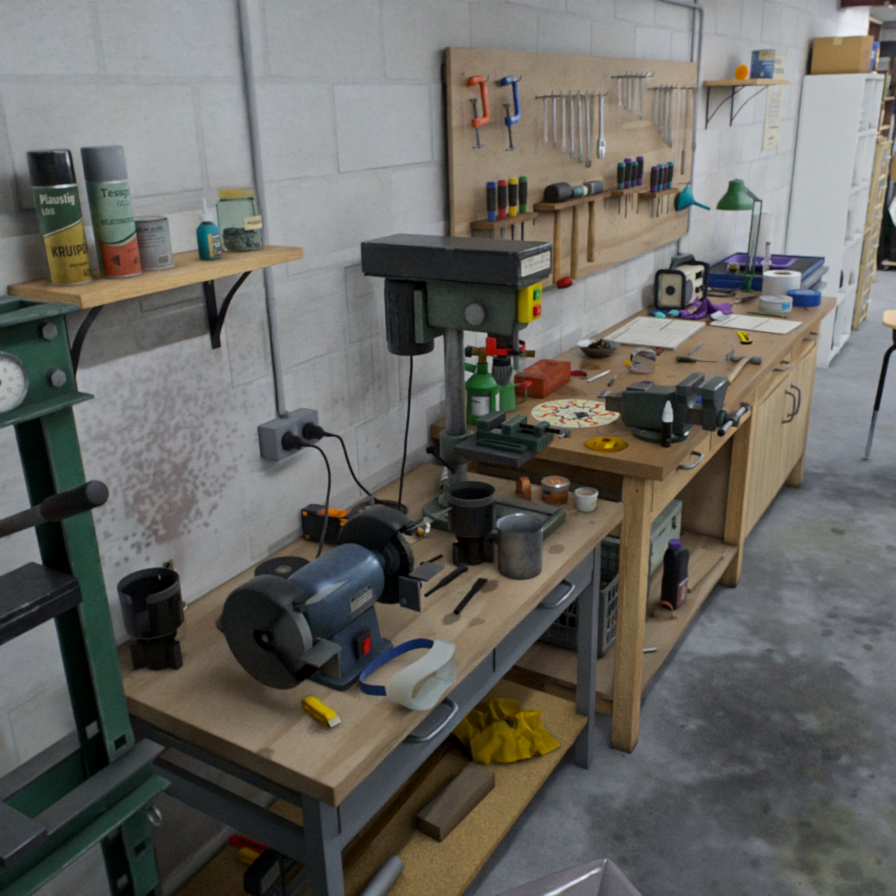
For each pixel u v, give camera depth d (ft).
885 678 9.488
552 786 8.124
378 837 6.839
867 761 8.322
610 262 11.179
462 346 6.809
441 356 8.425
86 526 4.014
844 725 8.802
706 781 8.133
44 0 4.598
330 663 4.908
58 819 4.019
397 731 4.885
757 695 9.276
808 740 8.612
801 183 19.265
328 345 6.986
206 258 5.234
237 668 5.407
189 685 5.260
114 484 5.473
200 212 5.692
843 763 8.305
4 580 3.956
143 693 5.200
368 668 5.285
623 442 7.828
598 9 10.033
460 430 7.019
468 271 6.286
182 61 5.384
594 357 10.443
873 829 7.555
